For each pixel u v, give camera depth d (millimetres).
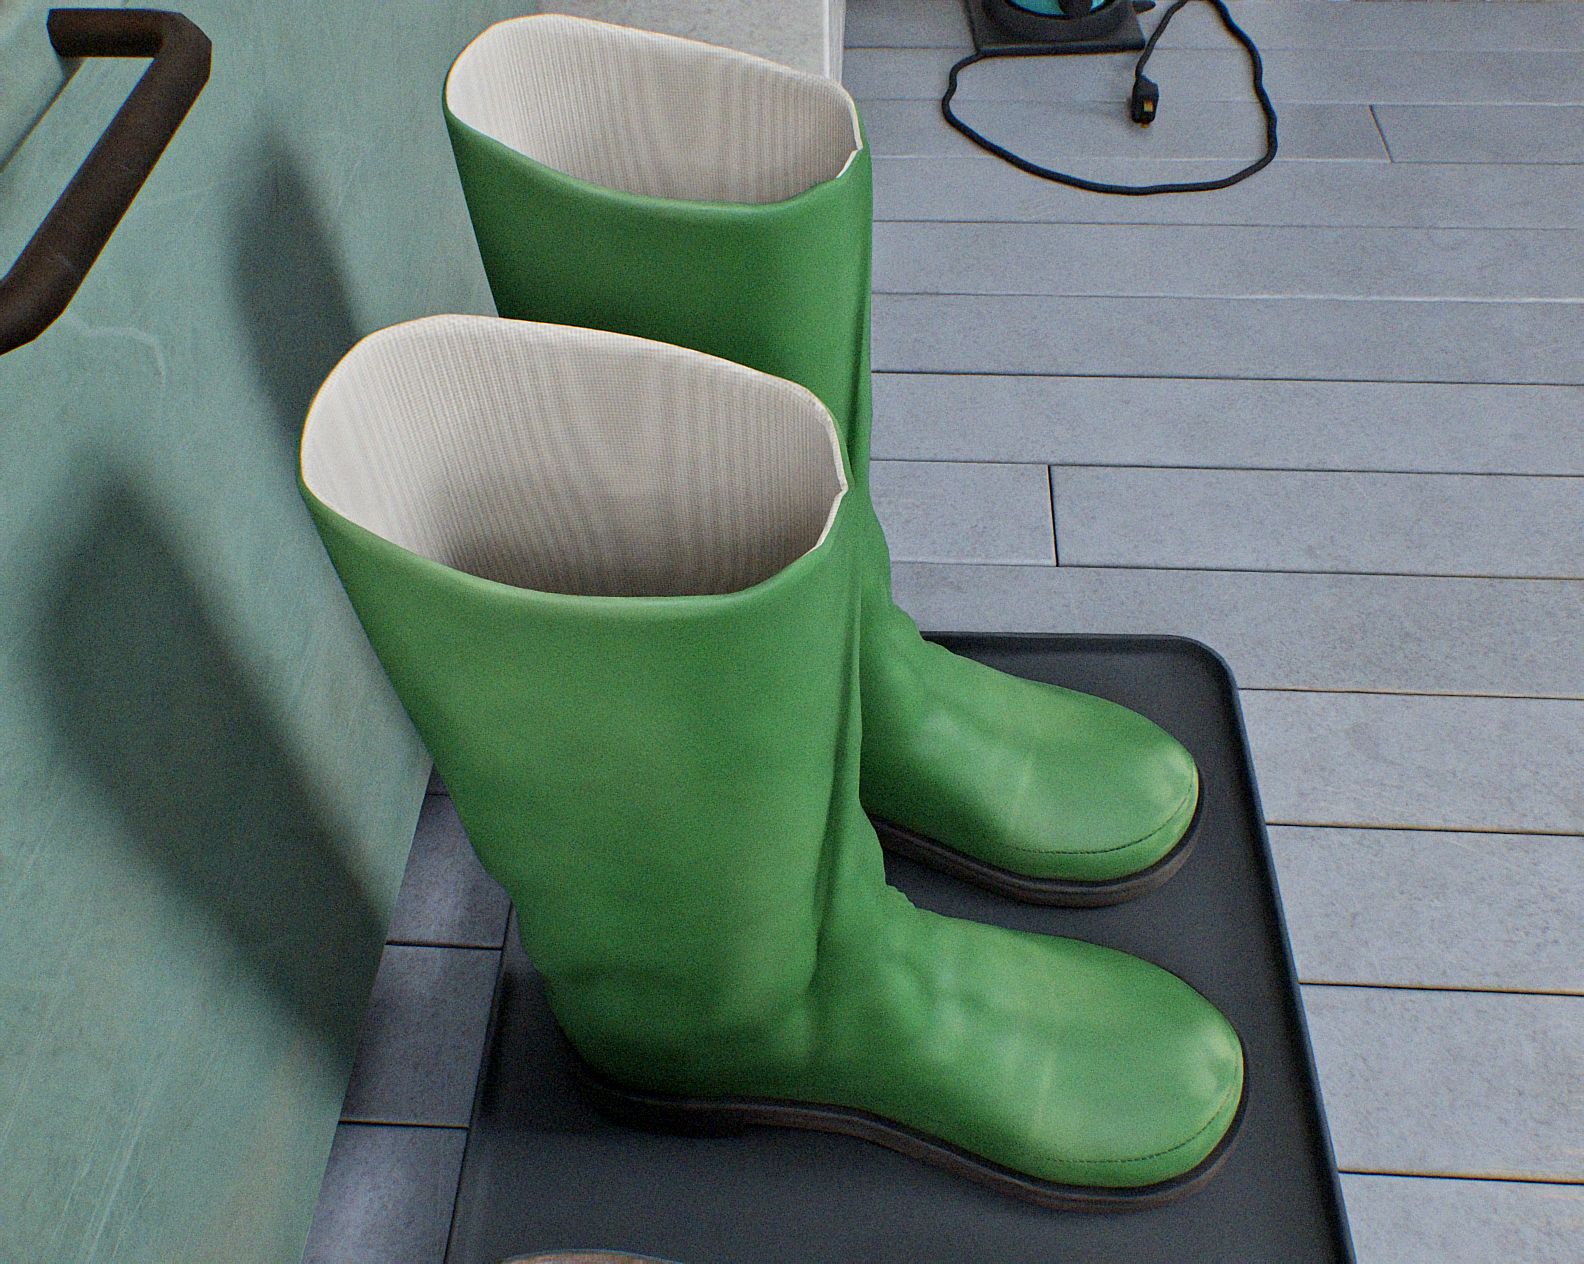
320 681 486
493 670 302
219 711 410
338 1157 567
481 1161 557
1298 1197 543
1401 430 827
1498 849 644
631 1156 560
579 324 409
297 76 452
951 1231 539
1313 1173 547
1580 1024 589
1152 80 1087
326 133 478
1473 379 854
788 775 350
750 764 337
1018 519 787
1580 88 1064
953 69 1093
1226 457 816
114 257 347
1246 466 812
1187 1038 530
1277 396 849
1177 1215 540
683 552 389
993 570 763
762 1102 540
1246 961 607
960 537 779
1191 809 614
